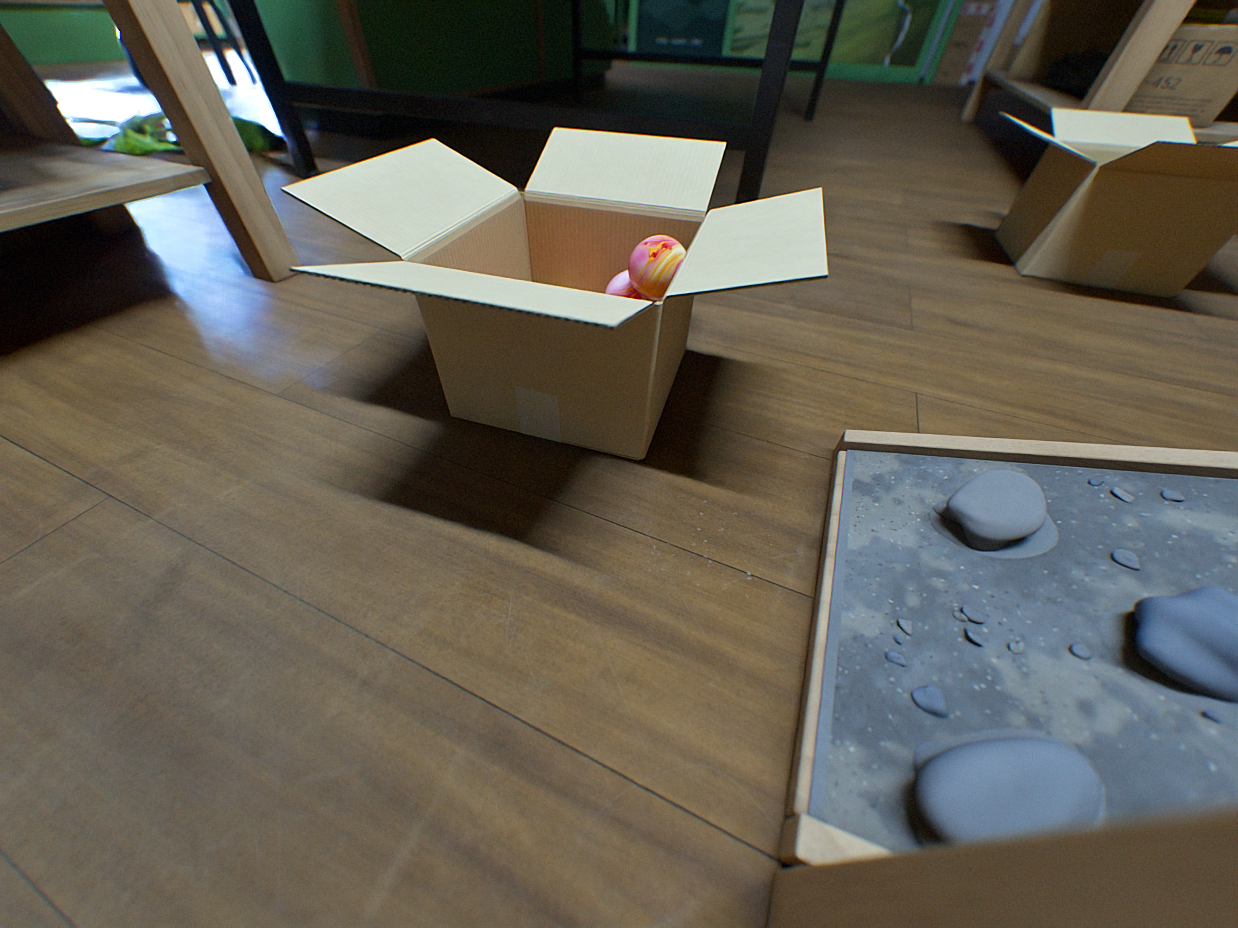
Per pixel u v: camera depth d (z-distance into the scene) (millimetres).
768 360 666
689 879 266
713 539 437
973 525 366
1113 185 775
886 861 163
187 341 671
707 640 367
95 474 481
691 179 566
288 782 295
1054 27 1665
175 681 337
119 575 397
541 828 281
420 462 503
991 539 360
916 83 3520
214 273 838
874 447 483
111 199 613
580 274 647
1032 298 834
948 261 953
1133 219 794
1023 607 330
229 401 572
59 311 726
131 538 425
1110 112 1026
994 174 1503
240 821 280
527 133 1833
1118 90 1001
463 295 298
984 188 1375
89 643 355
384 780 296
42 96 822
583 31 2534
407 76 1659
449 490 475
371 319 728
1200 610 271
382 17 1513
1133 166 740
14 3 3038
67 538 423
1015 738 258
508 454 515
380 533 435
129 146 1264
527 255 650
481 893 260
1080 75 1433
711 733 320
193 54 624
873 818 261
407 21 1595
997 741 255
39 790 289
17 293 767
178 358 638
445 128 1873
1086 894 93
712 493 479
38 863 265
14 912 250
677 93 2833
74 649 352
